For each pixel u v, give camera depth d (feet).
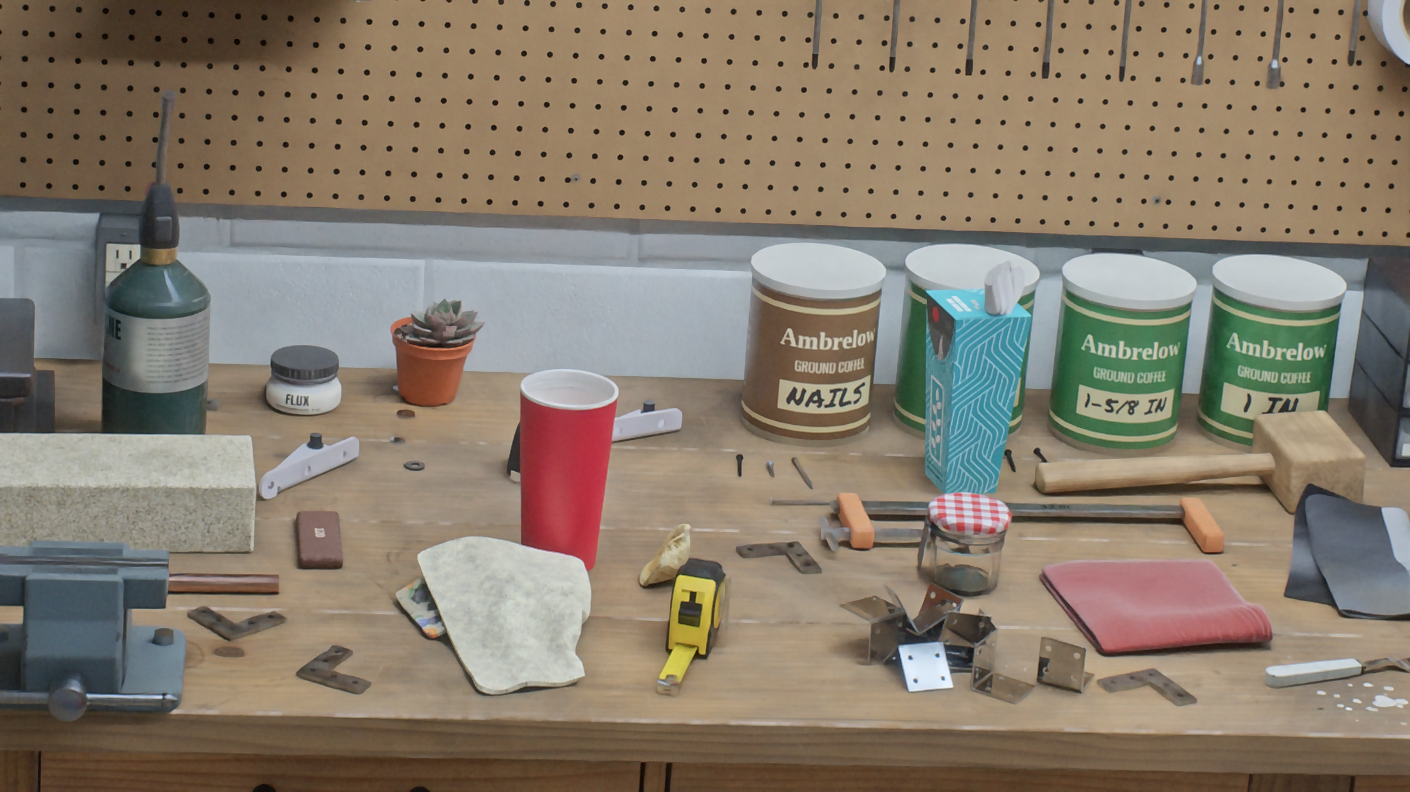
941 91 11.178
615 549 10.094
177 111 10.969
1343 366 11.671
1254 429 10.968
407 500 10.328
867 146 11.212
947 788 9.458
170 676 9.027
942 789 9.457
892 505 10.432
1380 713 9.412
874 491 10.636
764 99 11.132
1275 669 9.539
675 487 10.560
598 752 9.090
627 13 11.005
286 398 10.882
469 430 10.879
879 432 11.097
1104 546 10.357
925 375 11.008
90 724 8.936
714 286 11.380
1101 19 11.153
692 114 11.125
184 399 10.371
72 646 8.689
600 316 11.376
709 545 10.167
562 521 9.811
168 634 9.201
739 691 9.274
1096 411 11.017
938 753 9.181
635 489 10.524
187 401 10.381
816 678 9.380
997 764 9.207
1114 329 10.926
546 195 11.163
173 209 10.289
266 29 10.914
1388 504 10.817
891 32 10.932
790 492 10.584
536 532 9.848
